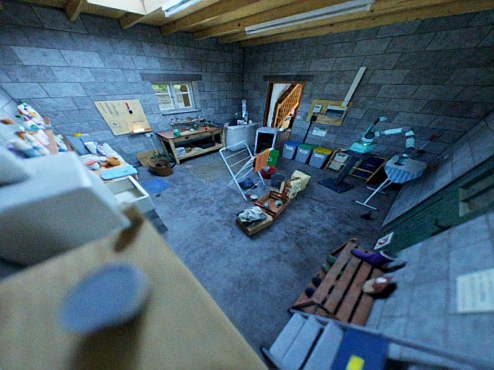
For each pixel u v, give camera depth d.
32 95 2.198
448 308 0.660
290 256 1.864
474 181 1.297
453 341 0.560
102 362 0.245
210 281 1.629
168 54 2.896
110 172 1.951
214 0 1.741
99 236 0.641
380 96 2.631
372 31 2.321
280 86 6.192
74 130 2.681
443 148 2.470
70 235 0.562
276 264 1.783
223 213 2.458
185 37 2.910
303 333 1.008
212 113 4.224
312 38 2.816
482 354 0.477
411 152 2.746
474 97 2.050
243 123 4.290
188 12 2.057
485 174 1.239
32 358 0.248
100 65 2.441
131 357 0.249
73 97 2.455
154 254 0.396
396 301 0.929
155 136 3.612
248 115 4.762
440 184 1.656
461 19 1.835
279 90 6.290
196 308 0.303
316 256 1.866
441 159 2.279
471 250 0.772
